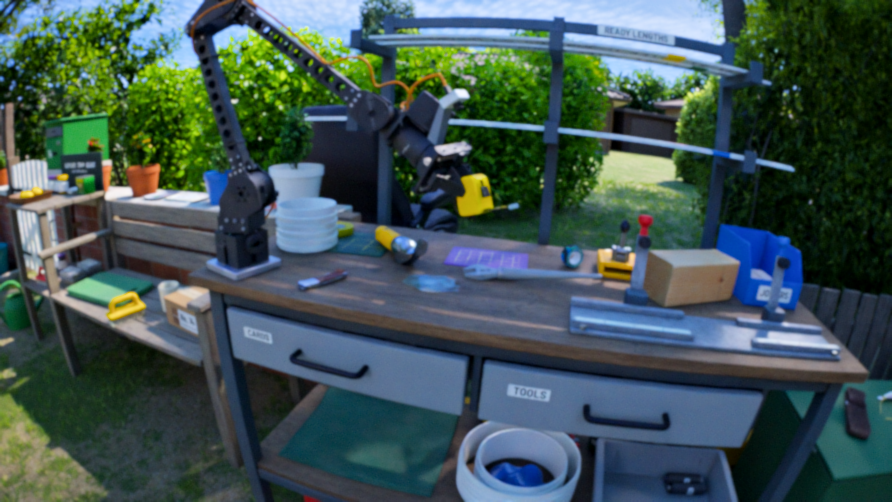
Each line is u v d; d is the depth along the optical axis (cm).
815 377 53.6
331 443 112.8
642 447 100.3
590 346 64.5
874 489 55.2
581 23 98.4
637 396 65.5
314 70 78.3
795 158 285.4
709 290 80.2
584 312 74.5
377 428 120.9
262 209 89.3
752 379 60.7
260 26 76.0
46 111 396.8
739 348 60.9
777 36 273.7
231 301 86.5
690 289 78.8
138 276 174.4
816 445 70.7
